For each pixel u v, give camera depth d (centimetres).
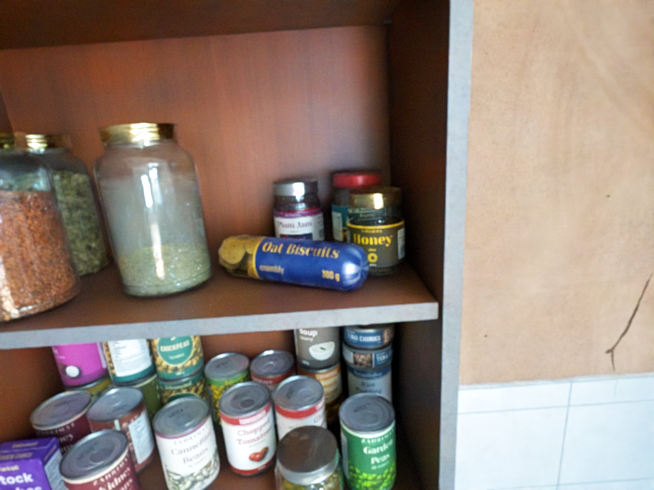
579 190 62.7
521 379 72.7
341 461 55.8
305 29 52.9
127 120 55.7
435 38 32.9
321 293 41.2
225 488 52.7
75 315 39.8
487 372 72.1
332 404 62.0
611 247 65.6
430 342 41.6
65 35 48.2
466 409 73.1
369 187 47.8
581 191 62.7
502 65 57.0
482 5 54.7
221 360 65.1
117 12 41.4
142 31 48.7
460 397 72.3
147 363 60.7
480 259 65.7
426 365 44.1
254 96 55.2
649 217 64.2
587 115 59.3
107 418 52.7
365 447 47.4
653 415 74.6
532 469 77.7
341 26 52.4
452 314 36.1
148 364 60.9
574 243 65.2
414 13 39.0
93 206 53.1
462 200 33.1
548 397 72.8
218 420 62.3
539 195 62.7
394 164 54.9
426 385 44.8
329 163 58.1
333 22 50.3
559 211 63.6
